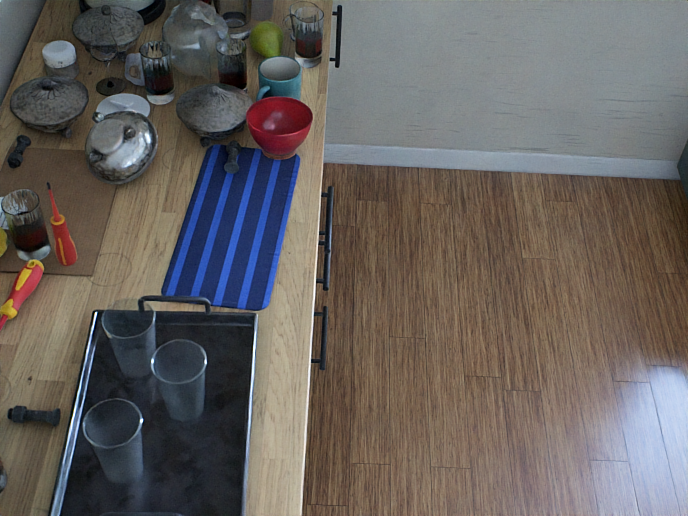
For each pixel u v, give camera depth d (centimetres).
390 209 293.2
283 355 142.8
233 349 142.5
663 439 241.1
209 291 150.2
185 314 143.7
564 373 253.7
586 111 290.0
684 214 297.3
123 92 183.6
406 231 287.0
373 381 249.3
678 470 235.2
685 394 250.8
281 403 137.0
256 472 129.3
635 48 272.7
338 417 241.4
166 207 162.9
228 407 135.6
